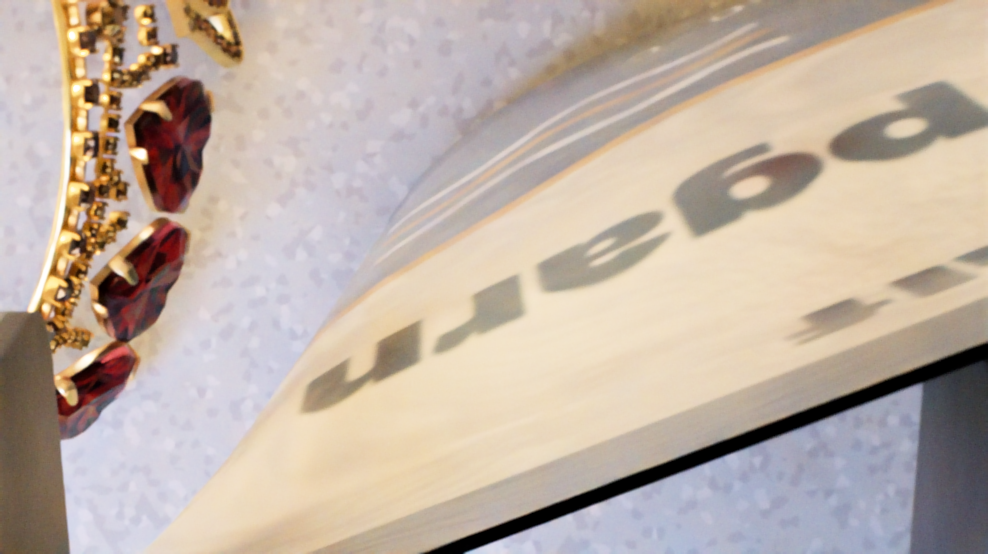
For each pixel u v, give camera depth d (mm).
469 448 140
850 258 145
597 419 129
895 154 153
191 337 309
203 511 156
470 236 192
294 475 153
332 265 305
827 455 303
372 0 298
